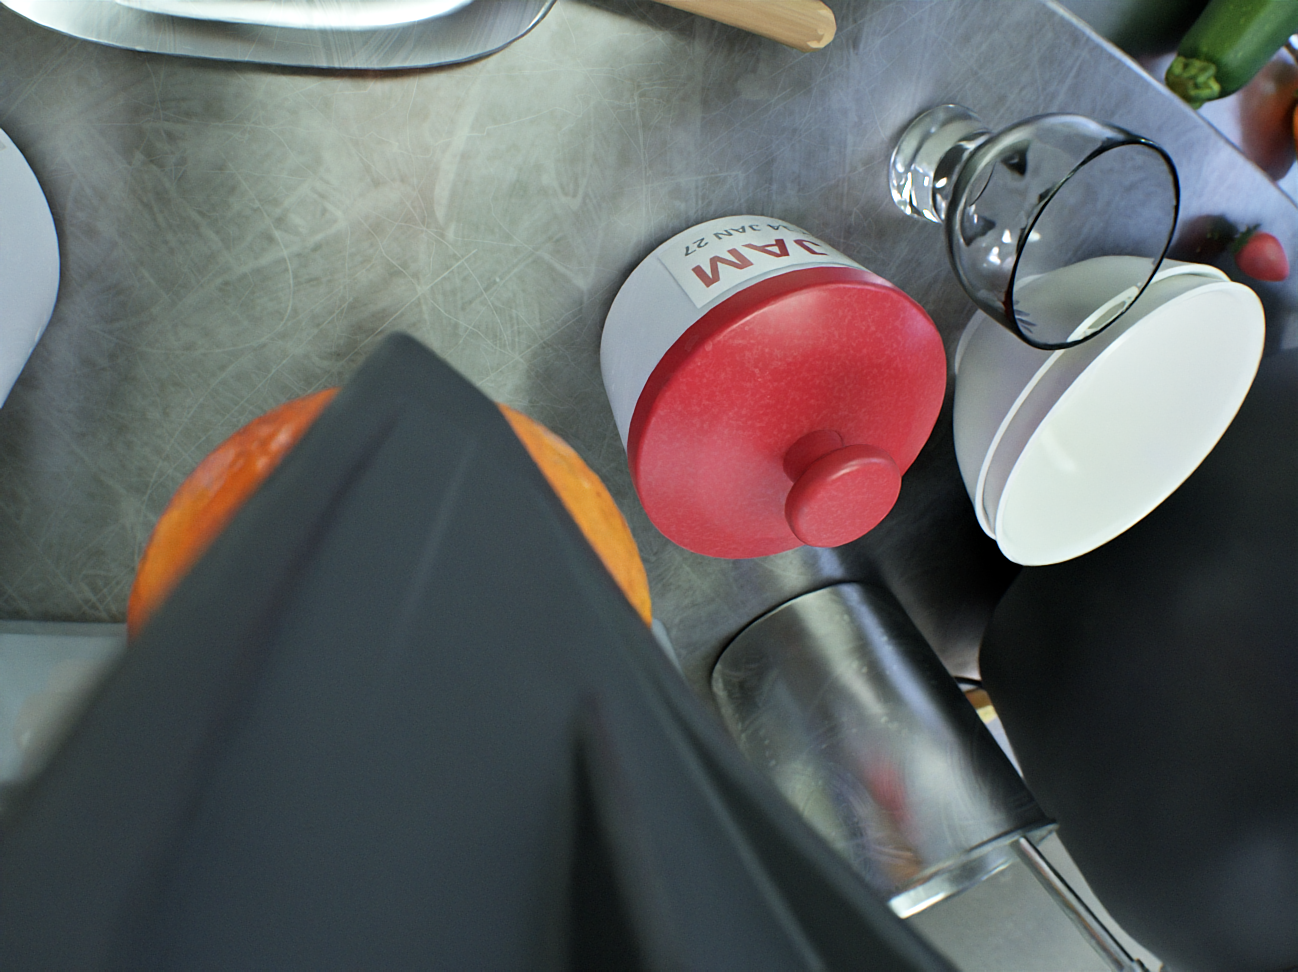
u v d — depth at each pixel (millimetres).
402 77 140
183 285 153
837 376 156
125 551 197
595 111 158
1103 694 284
